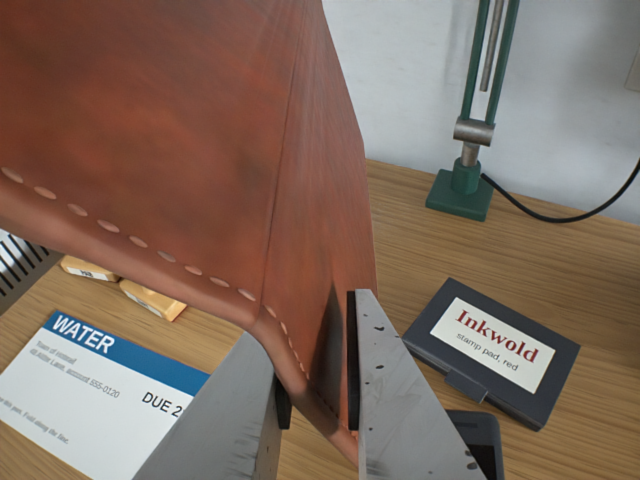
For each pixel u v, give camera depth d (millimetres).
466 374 279
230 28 90
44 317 354
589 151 382
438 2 355
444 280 355
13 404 295
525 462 249
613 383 279
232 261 55
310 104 114
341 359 98
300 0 134
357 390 73
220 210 59
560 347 286
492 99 347
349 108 216
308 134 104
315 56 140
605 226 385
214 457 56
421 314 315
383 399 66
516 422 268
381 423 61
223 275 53
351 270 132
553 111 374
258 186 67
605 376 283
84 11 59
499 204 415
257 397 67
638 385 275
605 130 362
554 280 346
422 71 406
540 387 267
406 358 75
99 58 57
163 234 50
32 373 313
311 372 75
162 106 61
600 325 312
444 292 327
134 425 282
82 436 277
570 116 369
